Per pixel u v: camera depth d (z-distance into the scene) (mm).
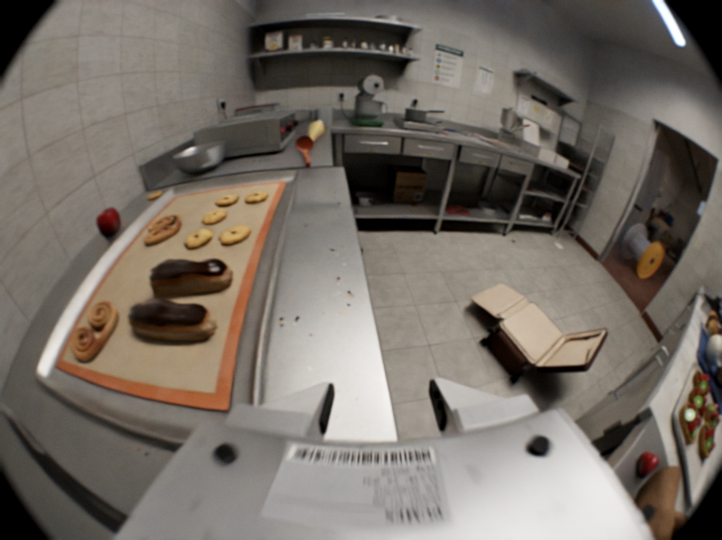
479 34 1298
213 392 167
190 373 176
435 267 1759
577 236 2393
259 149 762
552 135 2022
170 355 185
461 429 55
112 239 352
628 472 70
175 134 695
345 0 1089
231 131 692
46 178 156
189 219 394
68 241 266
